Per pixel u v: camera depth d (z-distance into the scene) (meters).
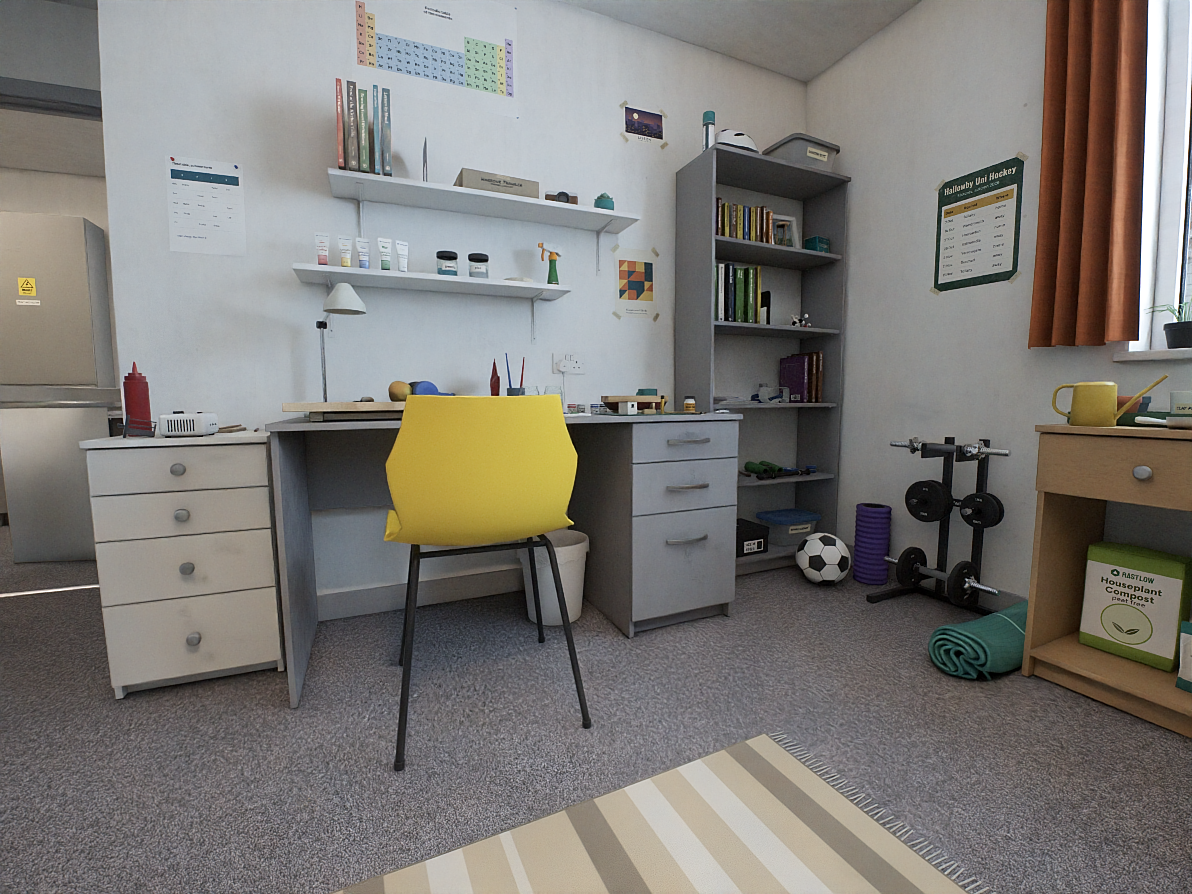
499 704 1.316
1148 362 1.428
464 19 1.850
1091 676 1.263
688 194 2.158
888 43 2.105
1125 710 1.222
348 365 1.798
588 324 2.153
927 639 1.645
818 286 2.463
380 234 1.803
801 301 2.566
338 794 1.005
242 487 1.384
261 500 1.395
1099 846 0.855
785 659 1.534
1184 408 1.215
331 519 1.817
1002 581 1.812
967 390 1.898
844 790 1.005
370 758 1.111
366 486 1.779
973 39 1.803
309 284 1.727
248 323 1.665
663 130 2.216
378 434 1.781
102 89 1.459
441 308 1.909
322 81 1.688
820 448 2.498
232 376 1.660
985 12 1.759
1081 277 1.474
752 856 0.856
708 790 1.009
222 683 1.404
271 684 1.403
